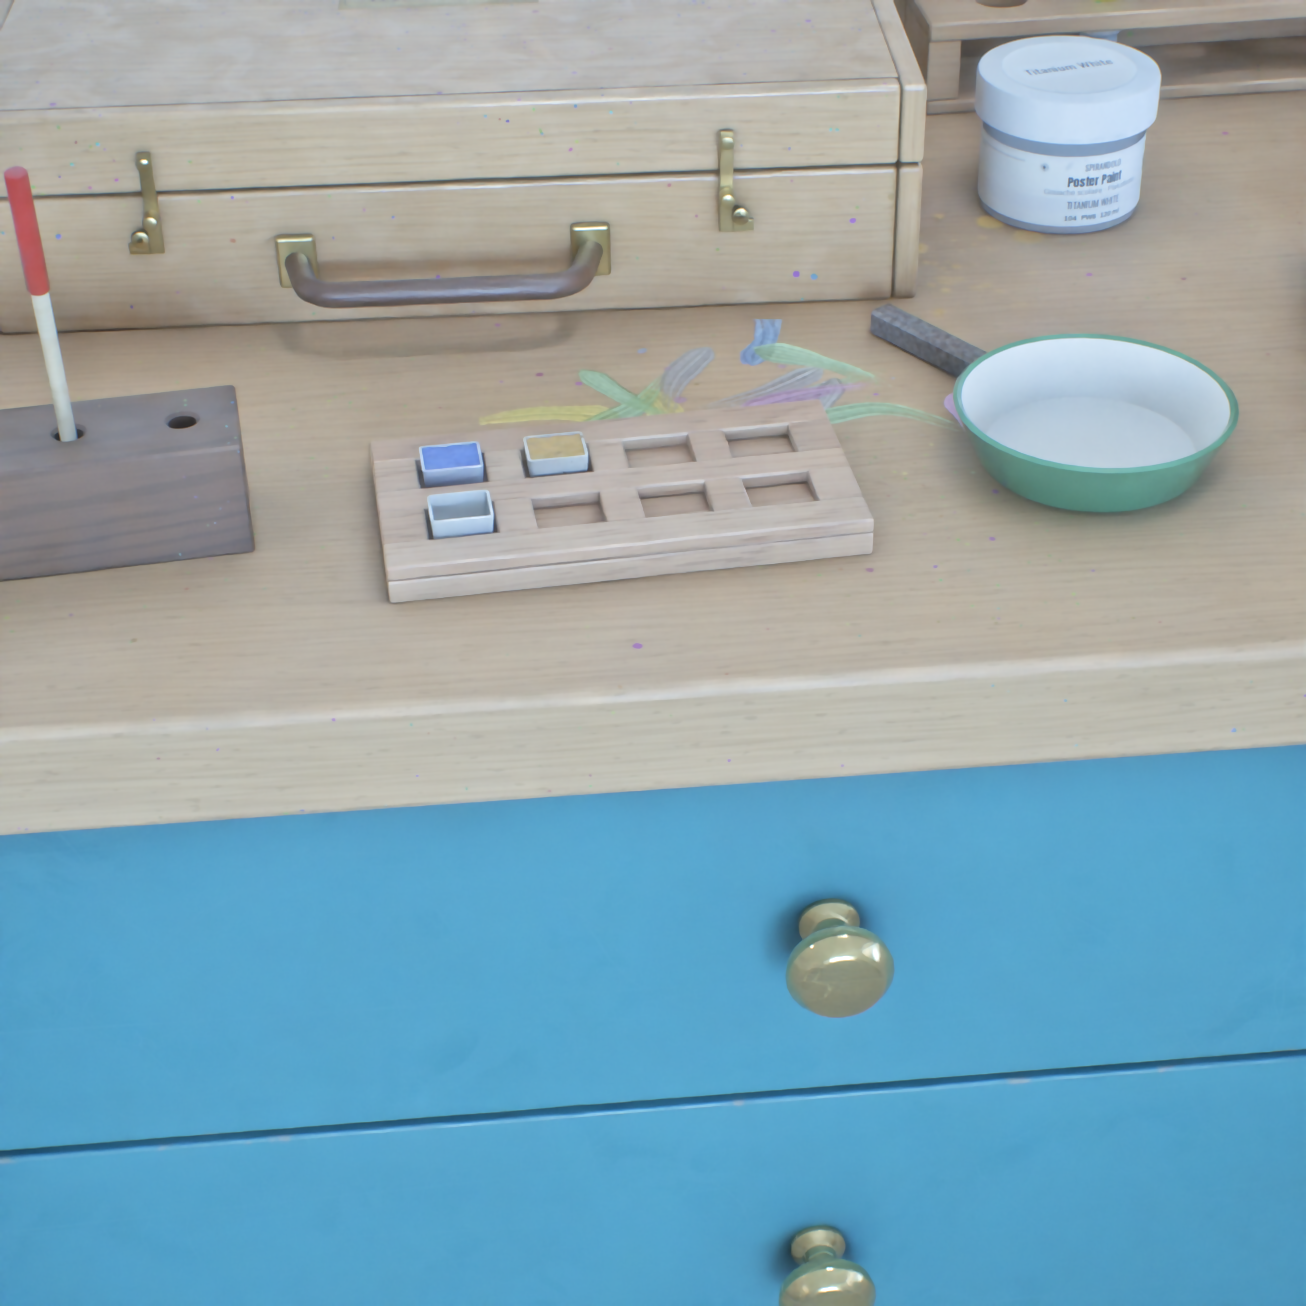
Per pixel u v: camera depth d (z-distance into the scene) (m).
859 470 0.772
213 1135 0.800
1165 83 1.016
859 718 0.688
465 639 0.697
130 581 0.725
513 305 0.862
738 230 0.845
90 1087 0.778
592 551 0.713
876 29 0.866
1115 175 0.901
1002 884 0.763
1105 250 0.900
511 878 0.743
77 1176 0.801
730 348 0.841
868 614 0.704
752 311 0.864
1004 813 0.746
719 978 0.775
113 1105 0.783
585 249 0.839
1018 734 0.696
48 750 0.668
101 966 0.748
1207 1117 0.834
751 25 0.872
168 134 0.817
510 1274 0.848
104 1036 0.765
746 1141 0.820
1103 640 0.691
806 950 0.736
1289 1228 0.872
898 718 0.689
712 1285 0.861
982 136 0.918
